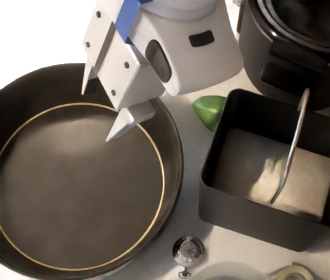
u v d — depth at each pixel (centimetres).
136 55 40.7
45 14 204.4
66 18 90.4
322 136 64.7
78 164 78.2
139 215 74.6
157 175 77.1
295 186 66.3
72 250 72.7
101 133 80.2
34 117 81.8
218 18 37.6
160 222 72.1
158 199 75.5
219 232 73.6
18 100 78.7
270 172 67.8
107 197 75.9
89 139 79.9
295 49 64.1
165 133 76.1
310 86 68.1
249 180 67.2
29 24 202.6
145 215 74.6
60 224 74.4
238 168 68.0
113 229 73.8
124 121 50.1
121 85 44.2
